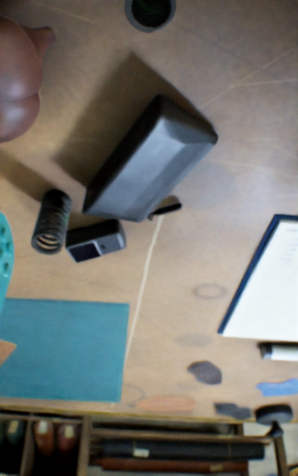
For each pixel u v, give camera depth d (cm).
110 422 259.4
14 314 52.9
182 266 45.7
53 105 31.0
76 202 38.4
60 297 50.2
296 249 42.3
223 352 60.9
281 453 203.5
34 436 216.5
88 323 54.6
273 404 76.9
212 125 32.3
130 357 62.1
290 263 44.0
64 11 25.9
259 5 25.6
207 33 27.1
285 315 51.8
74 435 204.7
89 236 39.4
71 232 40.6
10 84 22.8
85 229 40.3
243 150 34.1
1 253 7.8
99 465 222.5
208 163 35.1
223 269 46.1
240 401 75.5
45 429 194.7
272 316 52.0
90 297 50.2
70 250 39.6
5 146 33.8
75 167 35.4
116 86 29.9
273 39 27.3
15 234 41.7
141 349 60.2
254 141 33.5
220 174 36.0
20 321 54.1
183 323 54.8
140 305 51.6
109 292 49.4
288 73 29.1
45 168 35.5
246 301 49.4
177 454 204.1
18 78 22.9
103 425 257.4
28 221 40.3
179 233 41.6
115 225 39.4
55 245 35.5
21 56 22.5
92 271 46.3
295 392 72.0
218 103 30.9
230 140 33.4
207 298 50.4
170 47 27.8
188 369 64.6
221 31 27.0
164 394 72.8
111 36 27.2
